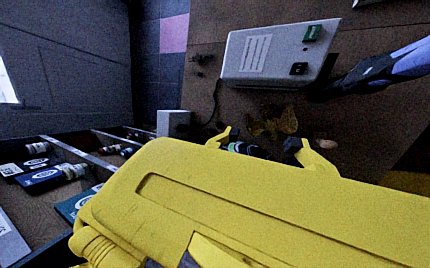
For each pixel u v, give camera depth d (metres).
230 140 0.125
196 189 0.067
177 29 1.362
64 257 0.336
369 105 0.277
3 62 0.933
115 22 1.470
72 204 0.552
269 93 0.350
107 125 1.717
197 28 0.384
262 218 0.054
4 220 0.344
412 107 0.253
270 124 0.325
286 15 0.294
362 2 0.238
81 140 1.122
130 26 1.604
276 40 0.218
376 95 0.269
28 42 0.997
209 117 0.446
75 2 1.155
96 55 1.396
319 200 0.057
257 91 0.361
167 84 1.603
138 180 0.071
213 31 0.368
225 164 0.077
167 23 1.391
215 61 0.388
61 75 1.208
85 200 0.581
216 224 0.053
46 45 1.079
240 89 0.379
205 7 0.360
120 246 0.056
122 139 1.075
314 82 0.305
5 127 1.011
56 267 0.325
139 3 1.467
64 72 1.221
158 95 1.713
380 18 0.241
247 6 0.320
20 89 1.025
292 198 0.059
